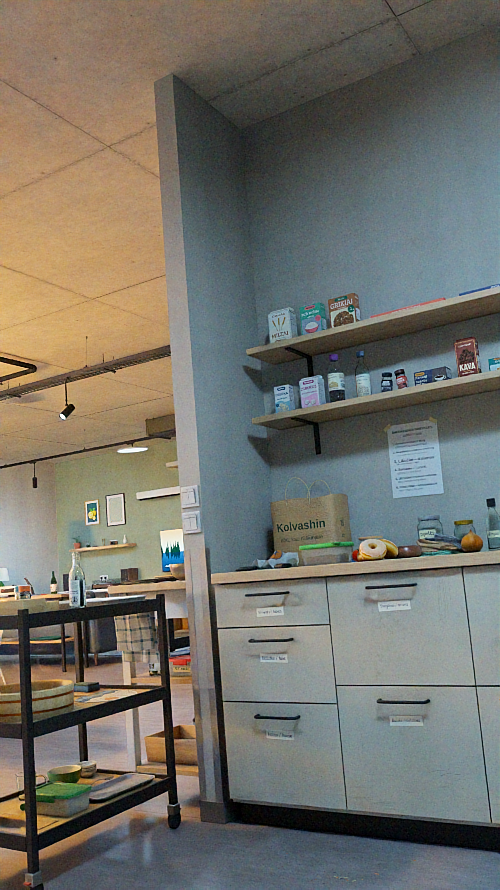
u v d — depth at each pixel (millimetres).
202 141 3366
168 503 12089
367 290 3266
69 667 8321
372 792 2446
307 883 2175
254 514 3261
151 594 3151
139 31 2967
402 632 2447
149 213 4491
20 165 3854
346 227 3348
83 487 13071
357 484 3205
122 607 2682
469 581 2352
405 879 2145
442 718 2354
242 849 2486
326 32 3059
